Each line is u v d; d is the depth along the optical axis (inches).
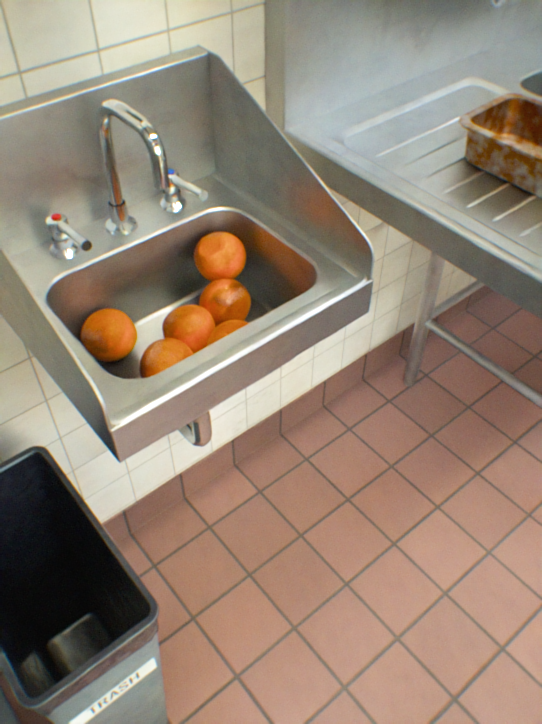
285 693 52.20
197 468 62.93
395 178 38.60
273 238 37.51
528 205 37.15
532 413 71.81
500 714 51.19
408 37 45.08
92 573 47.66
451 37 48.04
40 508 45.68
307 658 54.04
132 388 29.28
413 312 74.43
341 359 69.70
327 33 40.21
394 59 45.43
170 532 61.86
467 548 60.81
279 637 55.21
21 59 31.45
